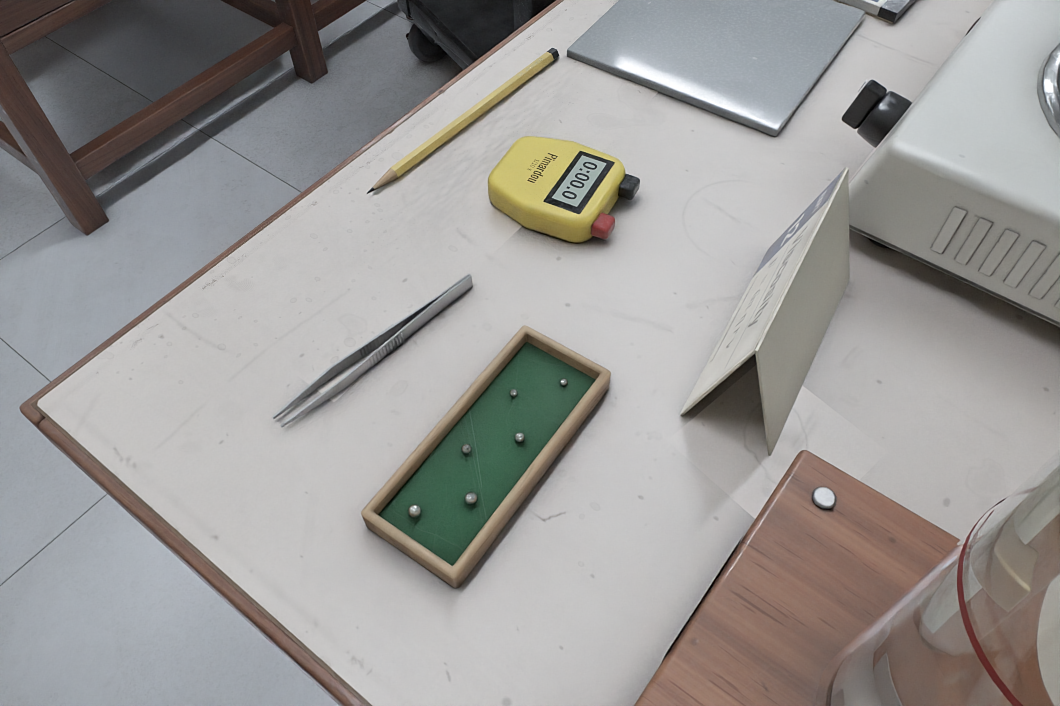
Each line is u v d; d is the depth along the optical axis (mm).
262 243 441
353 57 1970
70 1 1380
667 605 325
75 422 376
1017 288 385
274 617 323
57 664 1146
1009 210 362
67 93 1896
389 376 390
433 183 467
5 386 1420
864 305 413
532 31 554
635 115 502
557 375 382
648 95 513
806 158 478
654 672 310
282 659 1148
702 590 328
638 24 548
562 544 340
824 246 367
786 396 365
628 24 548
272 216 454
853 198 410
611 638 317
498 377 382
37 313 1515
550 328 406
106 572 1224
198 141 1794
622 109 505
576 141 488
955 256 395
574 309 413
